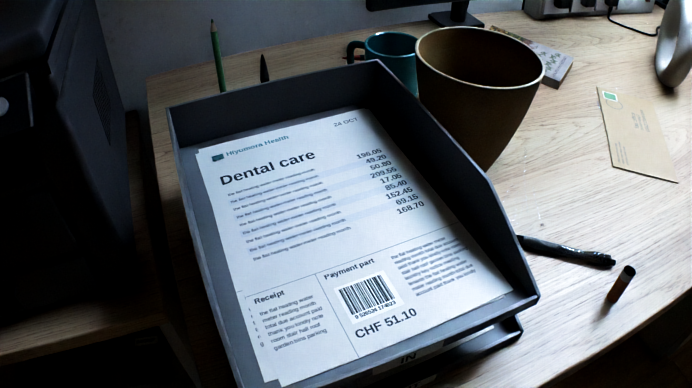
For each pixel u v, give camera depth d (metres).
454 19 0.924
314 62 0.819
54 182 0.418
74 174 0.422
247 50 0.879
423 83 0.523
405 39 0.697
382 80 0.577
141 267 0.580
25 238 0.436
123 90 0.824
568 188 0.597
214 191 0.494
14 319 0.509
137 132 0.785
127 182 0.659
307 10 0.871
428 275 0.420
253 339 0.375
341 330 0.381
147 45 0.788
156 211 0.810
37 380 0.754
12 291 0.451
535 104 0.736
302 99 0.573
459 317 0.391
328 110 0.599
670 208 0.570
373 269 0.425
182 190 0.414
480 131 0.520
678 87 0.813
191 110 0.522
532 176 0.613
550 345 0.438
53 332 0.502
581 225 0.551
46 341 0.492
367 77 0.587
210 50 0.848
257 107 0.555
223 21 0.820
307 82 0.559
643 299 0.469
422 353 0.365
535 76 0.533
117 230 0.499
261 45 0.884
